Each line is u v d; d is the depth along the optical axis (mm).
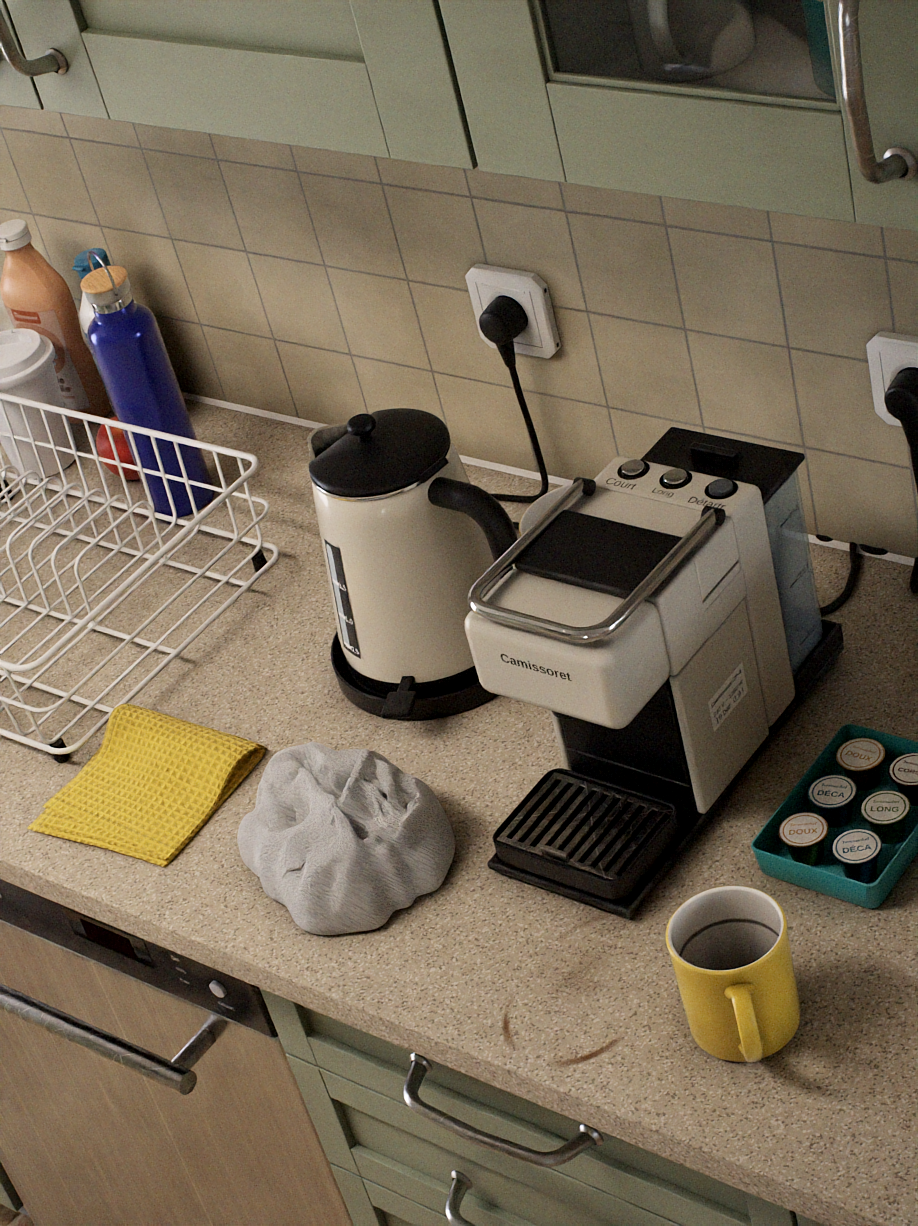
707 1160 1554
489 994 1699
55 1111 2381
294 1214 2171
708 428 2021
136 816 1934
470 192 2014
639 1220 1755
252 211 2206
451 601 1911
